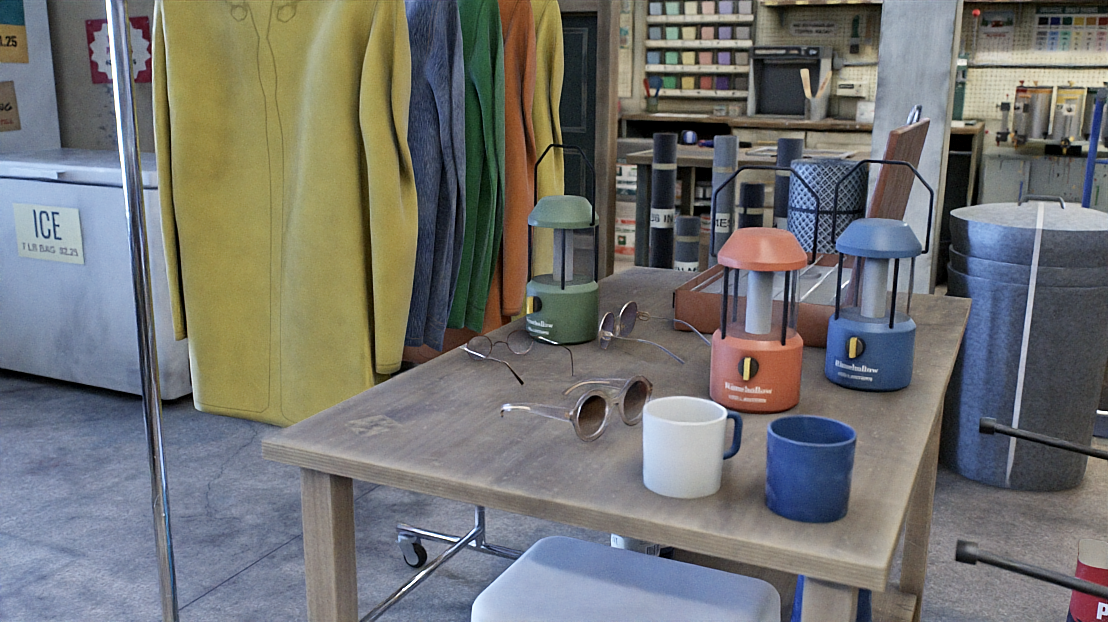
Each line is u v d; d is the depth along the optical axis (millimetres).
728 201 3741
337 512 1210
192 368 1749
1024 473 2982
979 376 2991
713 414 1076
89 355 3726
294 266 1607
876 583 899
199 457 3192
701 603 1338
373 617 2003
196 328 1720
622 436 1203
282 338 1665
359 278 1555
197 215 1682
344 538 1229
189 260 1697
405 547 2487
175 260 1718
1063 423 2931
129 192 1355
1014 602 2367
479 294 1835
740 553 949
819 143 5845
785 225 3659
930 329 1710
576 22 4238
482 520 2385
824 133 5824
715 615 1309
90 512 2796
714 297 1644
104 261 3590
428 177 1652
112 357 3675
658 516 990
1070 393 2909
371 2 1468
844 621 951
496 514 2806
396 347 1582
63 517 2764
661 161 3810
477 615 1325
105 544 2611
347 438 1189
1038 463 2963
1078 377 2904
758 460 1133
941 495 2957
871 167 2997
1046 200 5456
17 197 3716
